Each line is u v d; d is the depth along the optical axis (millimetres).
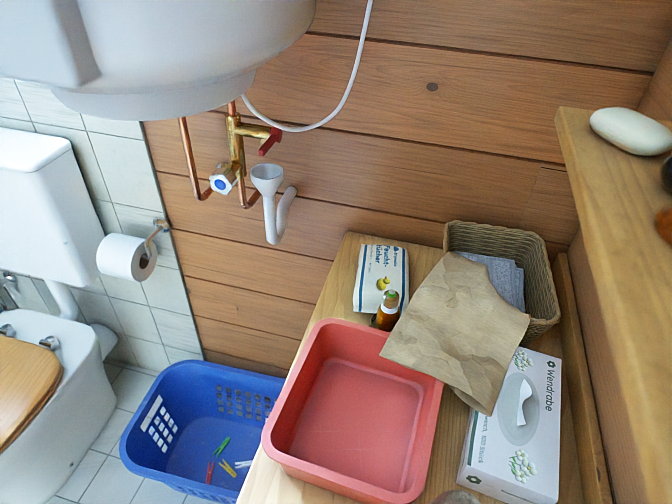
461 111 790
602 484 566
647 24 641
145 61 411
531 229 904
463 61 737
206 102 548
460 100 778
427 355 660
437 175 881
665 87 634
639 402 234
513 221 903
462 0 682
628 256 318
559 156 796
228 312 1347
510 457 581
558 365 693
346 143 888
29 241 1115
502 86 746
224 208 1082
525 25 682
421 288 752
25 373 1148
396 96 802
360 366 740
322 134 888
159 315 1434
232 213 1086
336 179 947
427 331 700
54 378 1156
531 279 842
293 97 854
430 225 961
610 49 673
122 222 1192
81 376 1258
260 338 1391
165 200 1116
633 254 320
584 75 704
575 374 708
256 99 876
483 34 704
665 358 251
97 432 1480
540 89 734
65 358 1245
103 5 373
